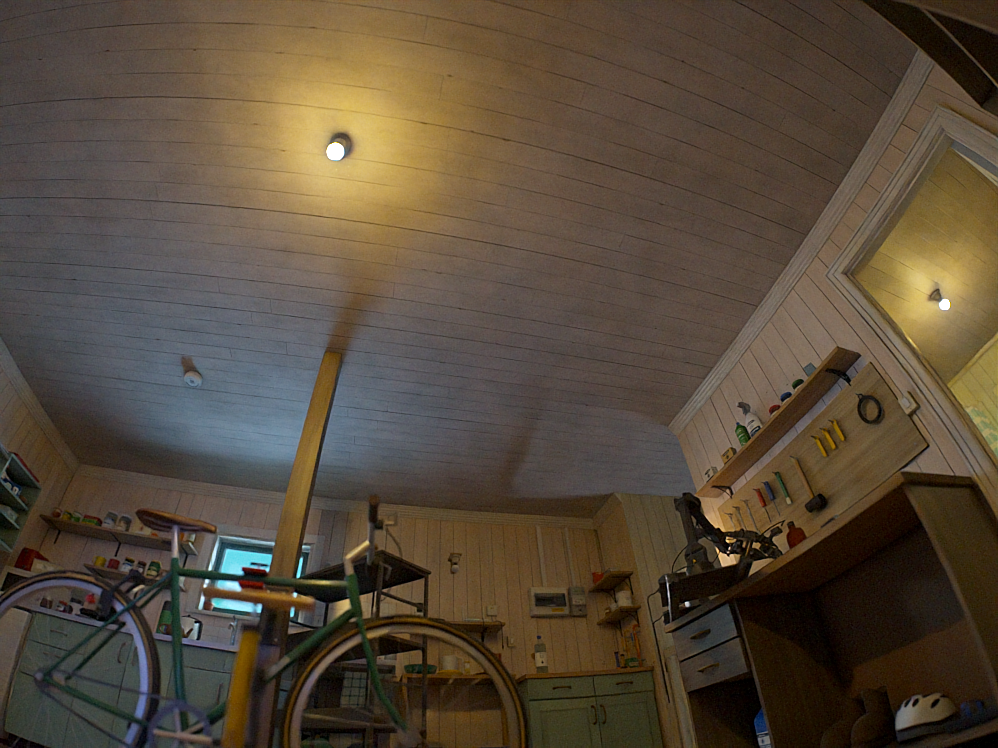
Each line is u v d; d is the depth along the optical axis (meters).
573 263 2.149
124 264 1.946
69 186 1.592
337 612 3.131
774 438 2.167
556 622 3.475
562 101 1.583
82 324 2.184
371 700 1.539
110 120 1.424
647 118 1.629
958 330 2.506
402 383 2.713
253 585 1.241
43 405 2.658
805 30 1.302
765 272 2.195
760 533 2.176
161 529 1.333
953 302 2.316
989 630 0.778
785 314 2.218
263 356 2.487
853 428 1.732
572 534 4.052
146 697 0.964
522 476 3.542
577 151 1.737
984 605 0.830
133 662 2.108
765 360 2.346
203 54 1.319
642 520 3.685
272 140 1.616
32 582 1.028
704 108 1.587
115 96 1.357
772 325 2.311
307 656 2.067
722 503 2.561
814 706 1.438
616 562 3.697
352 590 1.324
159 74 1.338
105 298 2.078
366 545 1.434
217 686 2.184
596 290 2.272
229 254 1.986
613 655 3.381
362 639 1.211
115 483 3.261
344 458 3.262
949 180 1.700
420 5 1.299
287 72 1.426
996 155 1.043
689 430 2.980
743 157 1.737
